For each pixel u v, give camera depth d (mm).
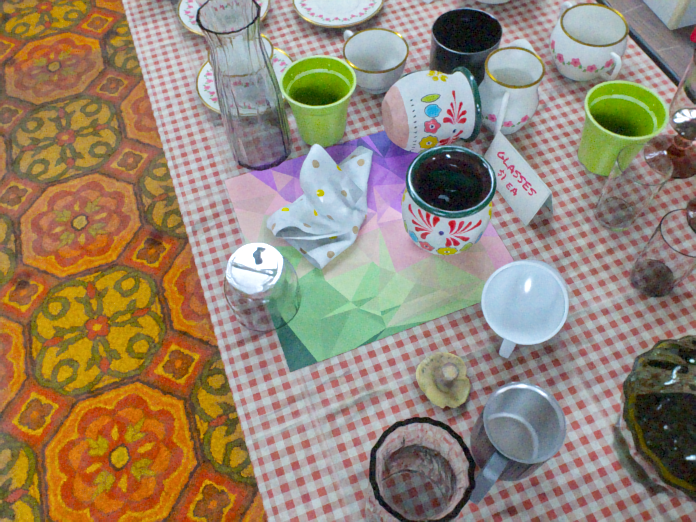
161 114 813
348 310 650
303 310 652
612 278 660
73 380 1402
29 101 1885
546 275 630
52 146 1784
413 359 620
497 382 604
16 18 2102
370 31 802
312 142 763
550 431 527
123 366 1416
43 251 1591
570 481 553
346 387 607
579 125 777
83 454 1313
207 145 781
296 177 747
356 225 682
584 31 832
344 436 582
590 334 627
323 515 546
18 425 1351
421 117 682
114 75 1933
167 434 1330
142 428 1338
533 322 614
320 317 647
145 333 1458
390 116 704
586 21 823
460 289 659
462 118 700
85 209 1658
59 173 1729
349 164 725
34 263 1573
